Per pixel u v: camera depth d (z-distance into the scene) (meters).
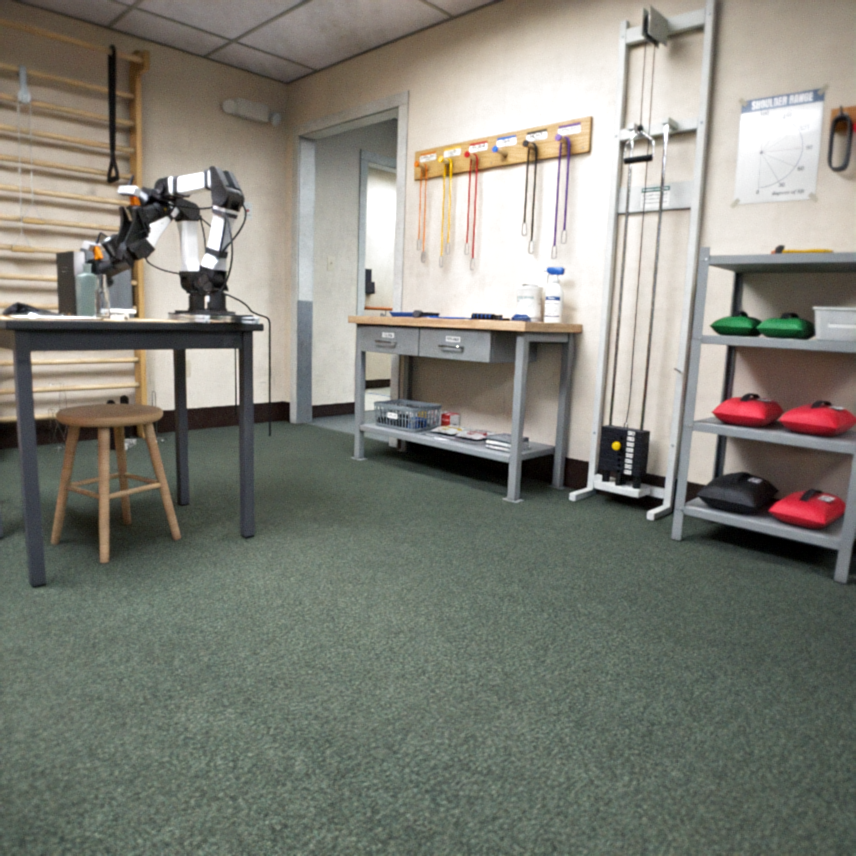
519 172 3.209
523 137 3.147
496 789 1.087
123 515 2.360
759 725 1.282
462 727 1.257
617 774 1.132
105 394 3.903
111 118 3.480
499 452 2.974
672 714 1.318
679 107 2.626
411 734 1.230
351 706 1.313
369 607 1.776
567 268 3.074
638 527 2.580
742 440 2.586
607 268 2.882
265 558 2.103
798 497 2.218
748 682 1.446
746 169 2.470
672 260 2.716
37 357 3.597
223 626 1.629
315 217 4.819
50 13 3.368
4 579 1.836
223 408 4.493
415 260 3.768
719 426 2.280
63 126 3.511
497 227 3.336
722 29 2.472
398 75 3.722
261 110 4.295
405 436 3.345
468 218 3.398
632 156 2.673
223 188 1.974
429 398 3.794
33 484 1.749
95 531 2.281
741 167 2.482
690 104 2.594
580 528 2.543
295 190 4.494
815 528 2.135
